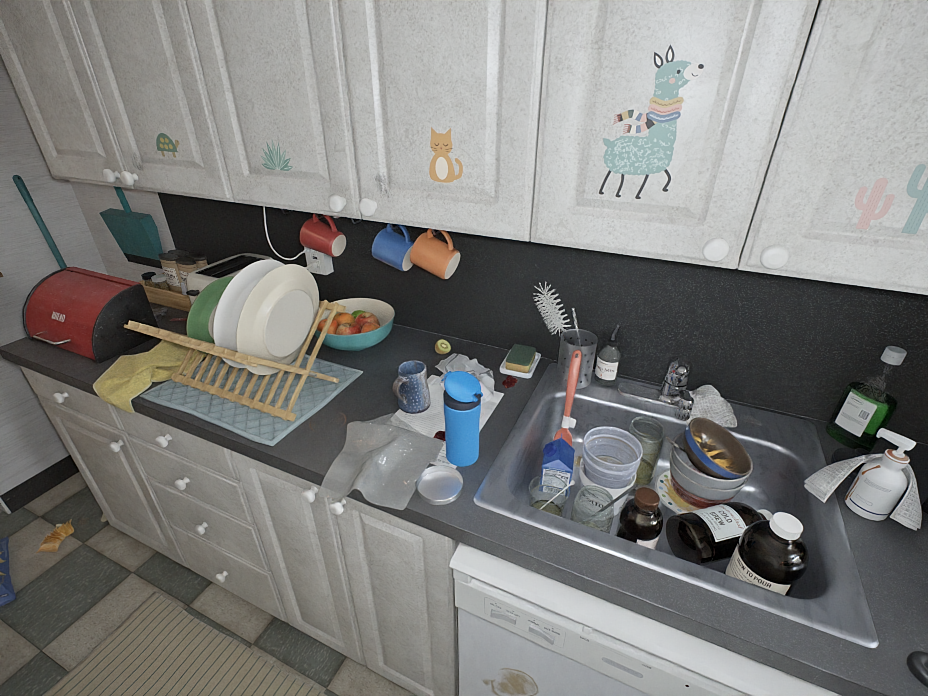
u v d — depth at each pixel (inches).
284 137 38.83
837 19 22.26
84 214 78.64
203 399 45.59
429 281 54.56
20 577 68.33
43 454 80.99
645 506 33.27
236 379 48.77
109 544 73.15
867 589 28.88
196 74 39.72
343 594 47.47
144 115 44.47
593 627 29.57
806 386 42.26
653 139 27.70
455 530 33.14
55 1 42.62
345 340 50.41
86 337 51.20
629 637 28.82
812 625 26.89
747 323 41.93
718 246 27.71
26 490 79.70
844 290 37.67
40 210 73.42
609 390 47.09
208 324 42.86
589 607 30.31
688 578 29.37
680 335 44.99
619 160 28.99
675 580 29.41
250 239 64.01
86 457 61.36
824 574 30.25
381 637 48.64
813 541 32.85
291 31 34.26
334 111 35.77
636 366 48.42
